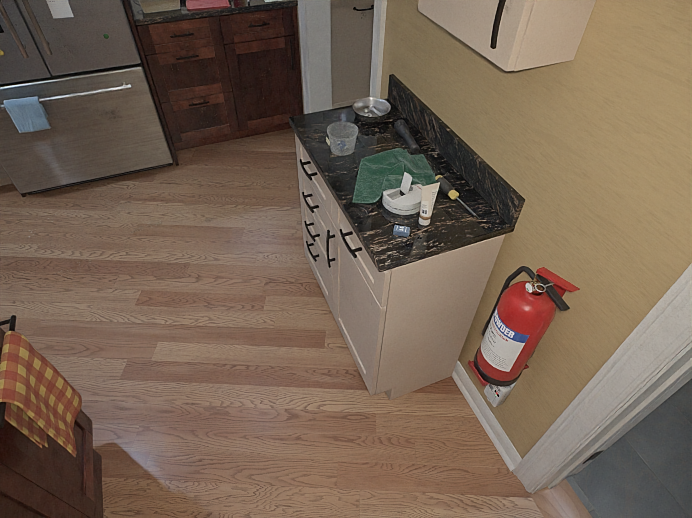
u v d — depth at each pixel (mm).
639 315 1013
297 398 1914
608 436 1306
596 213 1048
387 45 1782
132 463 1723
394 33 1705
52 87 2379
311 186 1789
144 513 1607
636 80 873
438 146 1588
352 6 2906
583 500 1655
